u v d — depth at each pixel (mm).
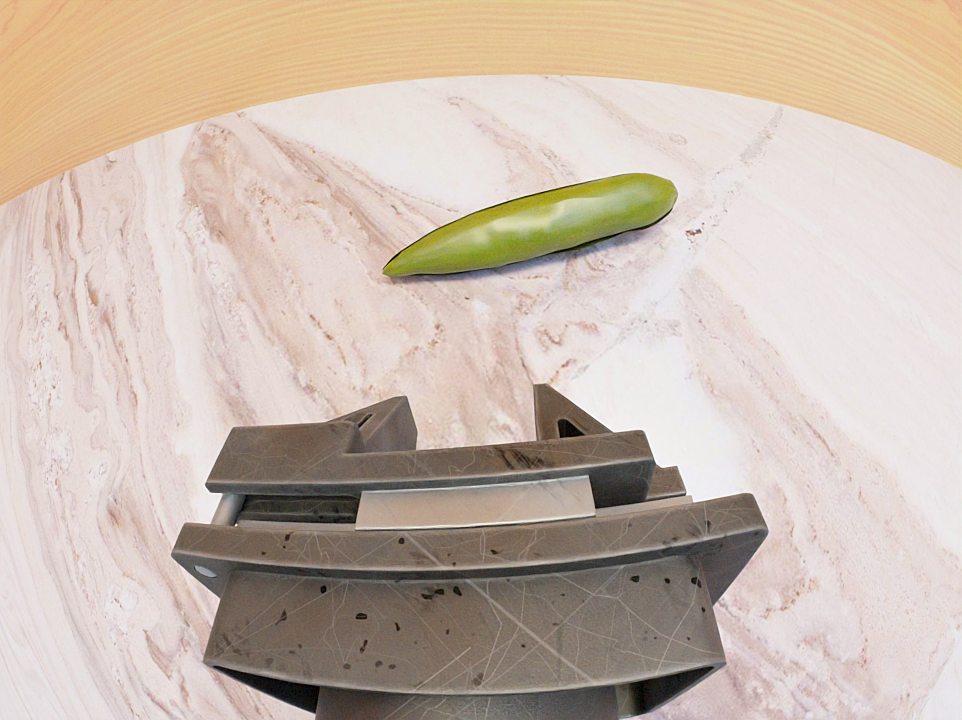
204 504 209
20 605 177
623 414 217
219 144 316
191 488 212
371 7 257
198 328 249
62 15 177
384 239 263
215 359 240
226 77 296
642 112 299
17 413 236
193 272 266
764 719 148
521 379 226
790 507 191
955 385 202
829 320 228
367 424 106
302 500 85
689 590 54
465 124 299
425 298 246
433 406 224
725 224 257
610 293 242
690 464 205
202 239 276
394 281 252
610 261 249
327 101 323
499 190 273
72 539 200
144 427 227
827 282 238
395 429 117
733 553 60
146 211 296
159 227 286
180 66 273
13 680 150
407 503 73
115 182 318
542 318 238
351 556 63
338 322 244
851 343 222
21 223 326
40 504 208
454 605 59
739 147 285
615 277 245
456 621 56
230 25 249
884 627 154
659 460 207
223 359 240
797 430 206
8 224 332
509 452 76
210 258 269
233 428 90
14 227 326
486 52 301
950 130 251
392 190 278
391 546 64
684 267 246
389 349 236
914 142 292
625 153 282
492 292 246
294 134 309
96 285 272
